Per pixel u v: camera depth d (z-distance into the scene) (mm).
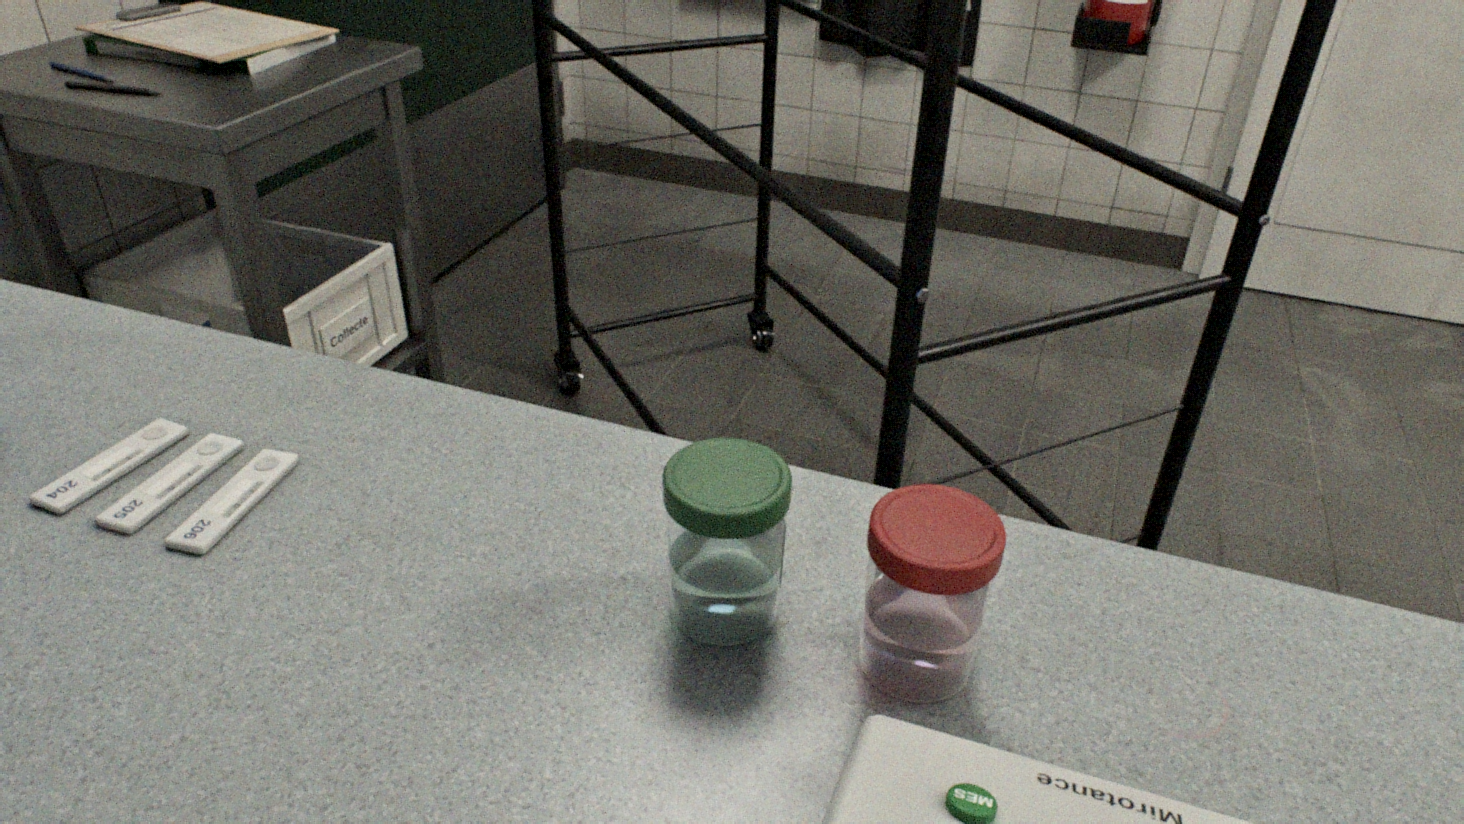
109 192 1812
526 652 454
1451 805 406
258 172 1480
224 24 1670
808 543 521
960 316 2662
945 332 2588
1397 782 414
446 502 537
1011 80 2833
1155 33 2656
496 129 2828
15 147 1543
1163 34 2651
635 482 557
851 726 427
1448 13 2379
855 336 2553
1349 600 501
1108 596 497
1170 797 404
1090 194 2922
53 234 1644
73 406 596
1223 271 1237
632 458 575
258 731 413
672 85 3169
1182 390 2401
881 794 345
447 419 600
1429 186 2574
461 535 516
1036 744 423
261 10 1971
